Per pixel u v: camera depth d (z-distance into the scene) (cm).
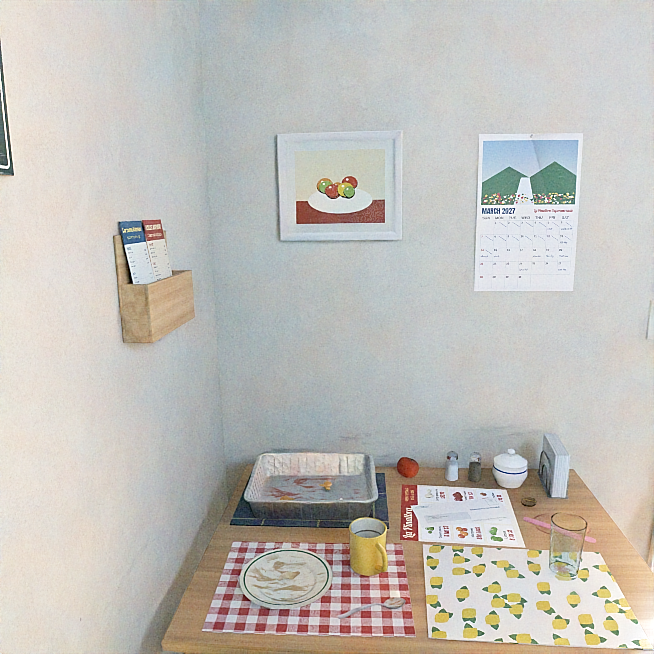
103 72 91.5
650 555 165.3
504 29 137.6
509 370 157.6
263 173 151.2
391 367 160.4
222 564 118.5
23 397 70.7
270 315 160.1
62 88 79.0
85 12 84.8
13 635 67.2
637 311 150.6
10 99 67.2
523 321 154.1
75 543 83.0
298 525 132.8
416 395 161.7
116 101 96.6
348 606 104.5
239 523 134.0
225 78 146.3
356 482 153.1
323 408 165.1
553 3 135.2
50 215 76.8
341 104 145.3
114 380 97.0
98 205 90.8
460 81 141.5
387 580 111.9
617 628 95.9
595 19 135.1
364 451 167.1
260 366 163.8
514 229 148.3
